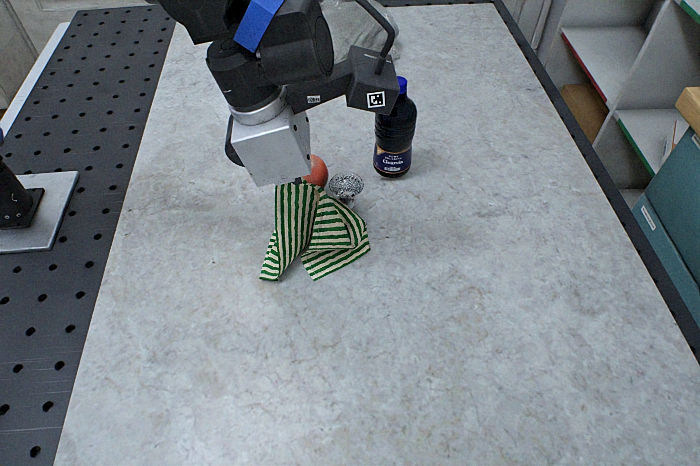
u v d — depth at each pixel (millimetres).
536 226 689
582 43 1580
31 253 669
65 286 634
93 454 498
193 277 638
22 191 686
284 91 470
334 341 579
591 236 676
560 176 752
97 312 606
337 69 465
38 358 569
